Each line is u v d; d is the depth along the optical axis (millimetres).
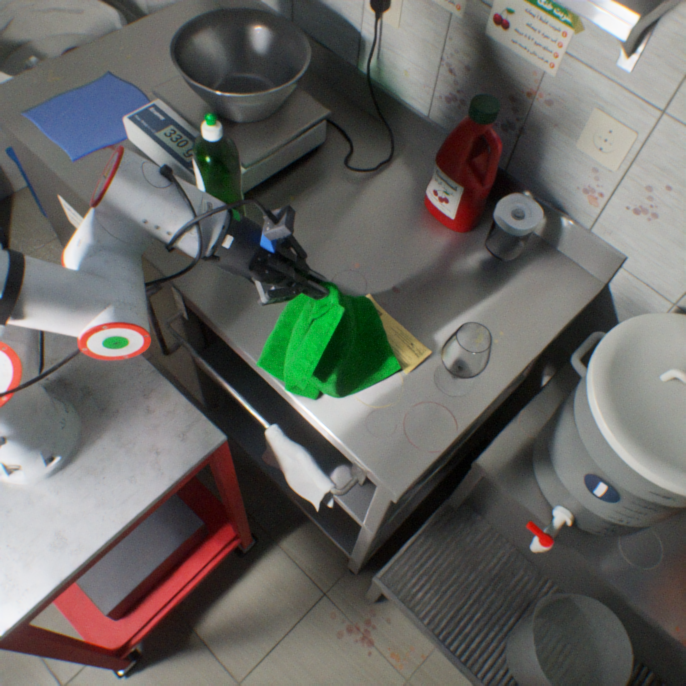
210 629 1647
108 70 1405
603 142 1051
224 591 1695
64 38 1837
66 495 955
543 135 1129
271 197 1263
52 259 2171
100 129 1313
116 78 1392
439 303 1171
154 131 1228
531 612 1500
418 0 1140
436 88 1238
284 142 1219
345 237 1229
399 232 1247
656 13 721
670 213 1046
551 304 1193
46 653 1033
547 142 1132
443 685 1630
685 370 1048
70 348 1077
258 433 1755
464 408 1069
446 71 1195
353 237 1231
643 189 1054
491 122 1065
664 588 1226
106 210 719
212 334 1470
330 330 917
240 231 780
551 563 1476
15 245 2187
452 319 1156
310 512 1659
